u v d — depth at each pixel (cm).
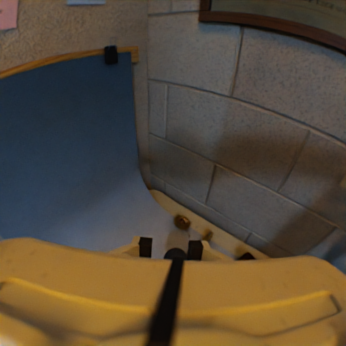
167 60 45.2
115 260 8.1
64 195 44.5
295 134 34.7
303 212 42.0
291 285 6.5
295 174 39.1
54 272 6.2
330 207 35.9
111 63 37.4
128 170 62.9
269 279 7.1
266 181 45.6
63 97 33.2
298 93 29.9
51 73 28.4
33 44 23.8
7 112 24.6
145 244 12.2
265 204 49.4
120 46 39.9
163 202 74.9
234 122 43.3
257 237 57.9
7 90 22.8
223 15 28.6
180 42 39.8
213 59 37.6
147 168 77.1
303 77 27.6
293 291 6.0
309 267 7.8
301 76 27.8
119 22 35.5
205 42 36.2
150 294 6.0
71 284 5.7
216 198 61.6
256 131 40.7
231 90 39.6
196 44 37.7
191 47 39.0
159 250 58.0
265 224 52.9
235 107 41.0
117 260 8.1
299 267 7.9
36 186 36.3
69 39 29.1
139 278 7.0
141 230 63.1
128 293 5.9
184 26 36.5
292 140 35.8
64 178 42.5
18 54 22.5
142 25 41.0
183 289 6.5
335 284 5.9
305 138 33.8
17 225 34.7
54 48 27.7
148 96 57.1
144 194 70.1
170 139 61.2
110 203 59.9
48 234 43.7
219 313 5.4
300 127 33.2
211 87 42.1
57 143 37.0
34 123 30.4
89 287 5.8
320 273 7.0
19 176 31.7
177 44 40.6
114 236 58.4
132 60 42.9
